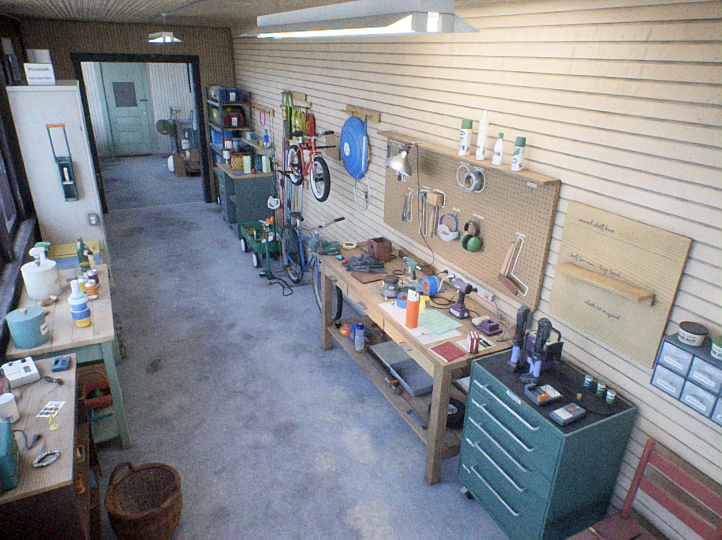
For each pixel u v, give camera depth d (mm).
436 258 3567
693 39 1833
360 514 2794
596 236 2321
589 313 2426
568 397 2297
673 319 2070
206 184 8180
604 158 2241
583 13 2222
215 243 6608
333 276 3845
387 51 3714
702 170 1883
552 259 2607
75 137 4523
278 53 5841
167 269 5801
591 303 2406
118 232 6907
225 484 2963
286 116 5636
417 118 3503
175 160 9775
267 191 6661
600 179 2282
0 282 3275
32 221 4410
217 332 4544
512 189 2745
